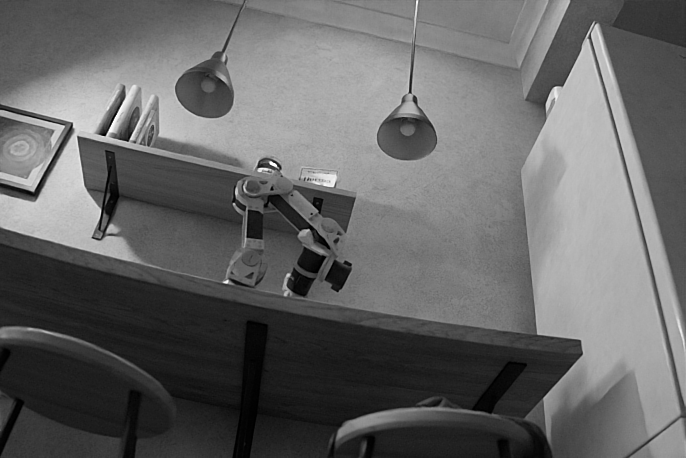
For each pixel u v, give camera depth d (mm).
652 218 1345
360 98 2426
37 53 2082
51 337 769
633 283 1353
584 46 1947
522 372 1302
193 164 1699
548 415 1592
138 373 823
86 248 1626
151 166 1704
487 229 2134
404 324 1199
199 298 1122
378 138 1866
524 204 2176
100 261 1088
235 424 1421
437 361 1264
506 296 1953
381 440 909
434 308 1848
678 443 1041
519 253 2096
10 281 1115
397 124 1948
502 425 901
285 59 2463
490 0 2729
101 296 1132
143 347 1256
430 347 1226
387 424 878
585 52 1929
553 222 1887
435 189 2200
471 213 2166
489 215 2183
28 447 1198
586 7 2426
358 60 2589
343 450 941
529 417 1664
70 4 2320
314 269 1429
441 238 2050
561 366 1289
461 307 1877
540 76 2633
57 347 764
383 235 1992
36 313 1190
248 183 1477
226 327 1187
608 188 1583
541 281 1870
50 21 2218
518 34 2817
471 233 2102
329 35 2654
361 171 2161
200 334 1208
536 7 2711
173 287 1104
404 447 928
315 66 2485
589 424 1372
